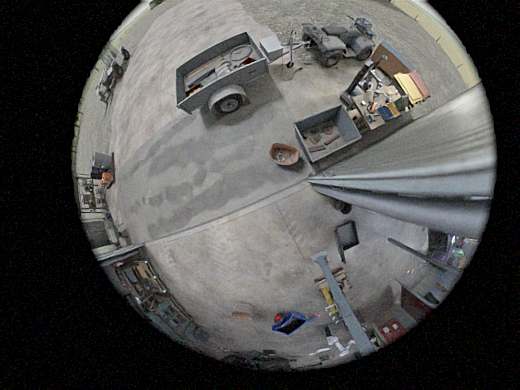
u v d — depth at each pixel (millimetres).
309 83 2815
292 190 2468
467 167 116
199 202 2421
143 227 2265
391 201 549
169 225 2320
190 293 2003
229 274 2182
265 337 1739
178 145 2602
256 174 2511
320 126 2545
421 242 2193
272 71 2870
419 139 630
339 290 1213
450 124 405
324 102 2739
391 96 1857
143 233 2234
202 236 2311
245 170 2522
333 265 2224
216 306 1972
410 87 1724
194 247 2262
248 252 2280
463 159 153
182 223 2340
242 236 2331
